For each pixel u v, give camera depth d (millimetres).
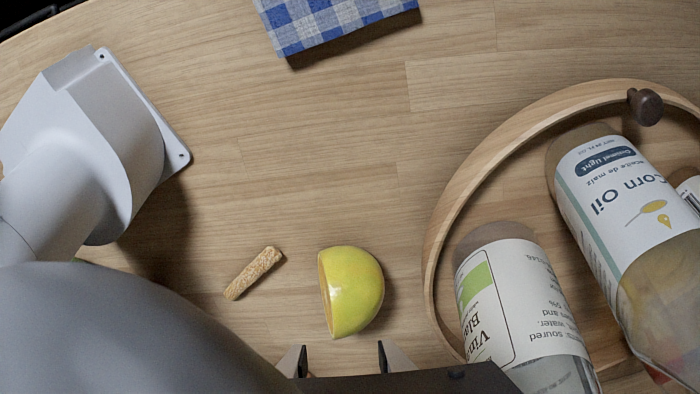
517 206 362
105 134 292
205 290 465
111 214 323
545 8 306
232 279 454
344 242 425
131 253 443
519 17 312
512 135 311
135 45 328
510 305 288
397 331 488
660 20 299
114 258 448
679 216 206
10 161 300
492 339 277
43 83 266
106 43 326
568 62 328
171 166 381
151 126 350
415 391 129
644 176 244
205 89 349
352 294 366
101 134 288
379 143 372
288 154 379
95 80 302
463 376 136
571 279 404
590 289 412
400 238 421
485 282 318
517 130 310
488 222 371
